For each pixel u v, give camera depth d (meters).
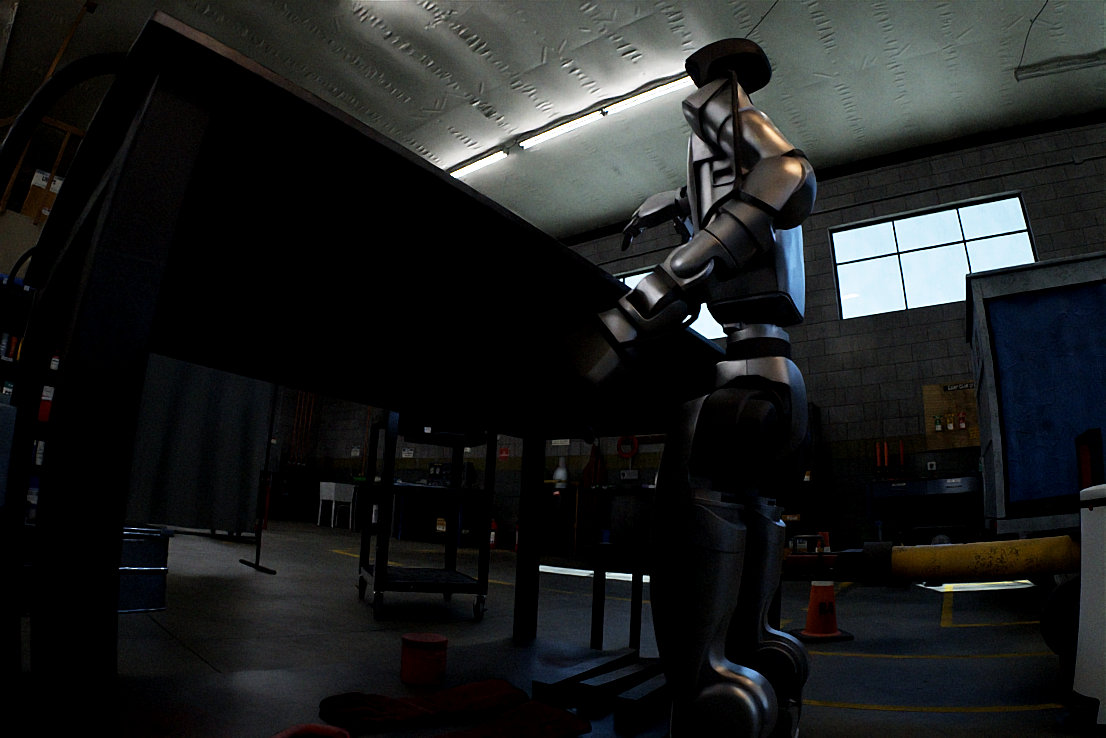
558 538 7.755
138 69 0.348
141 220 0.322
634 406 1.490
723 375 0.721
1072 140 4.936
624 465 7.736
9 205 7.771
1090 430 1.350
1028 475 2.475
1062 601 1.475
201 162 0.474
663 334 0.610
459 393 1.436
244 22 5.259
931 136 5.908
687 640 0.576
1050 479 2.395
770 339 0.727
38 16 4.505
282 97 0.394
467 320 0.887
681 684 0.567
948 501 5.201
